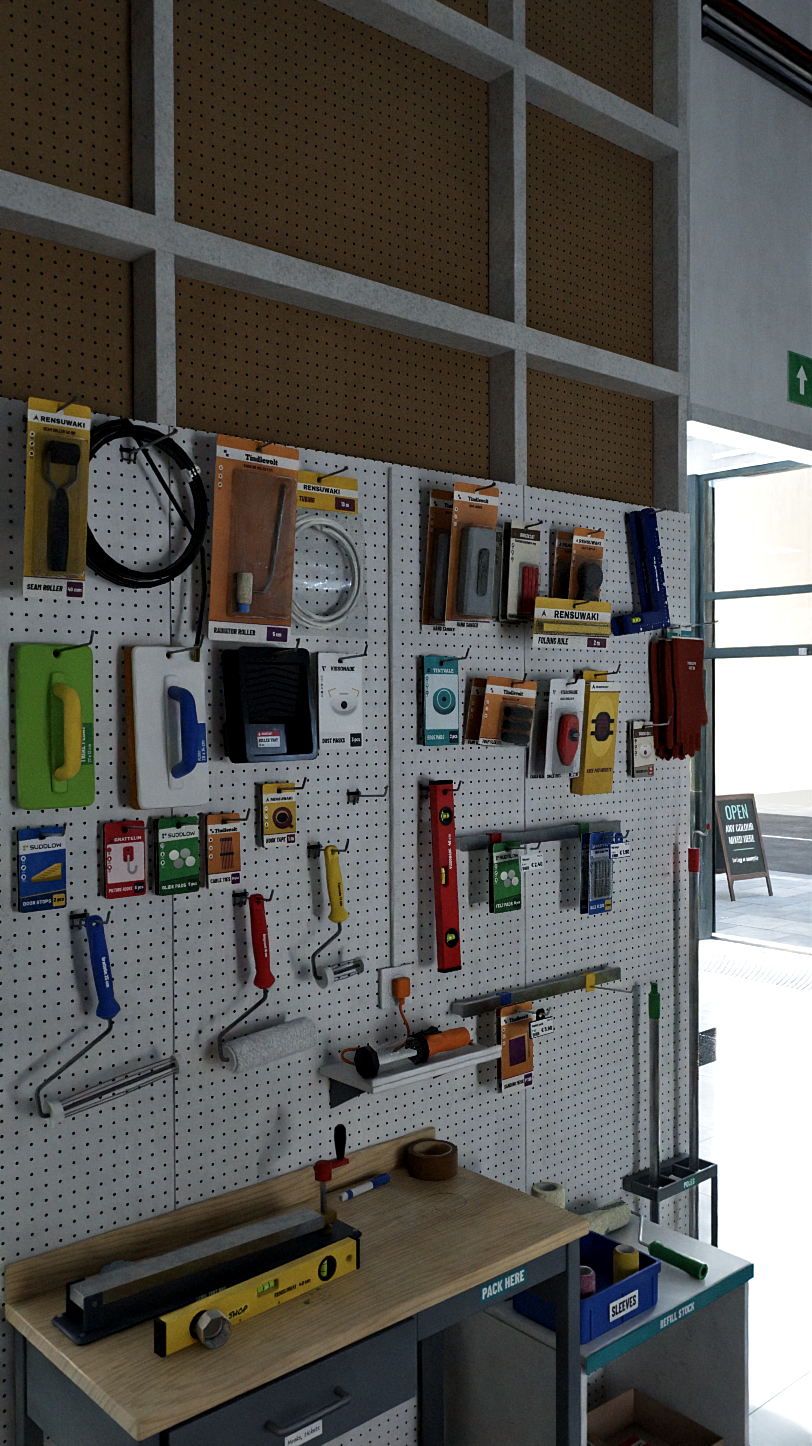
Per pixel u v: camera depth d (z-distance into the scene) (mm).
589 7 3036
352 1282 2005
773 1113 5348
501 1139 2721
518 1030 2636
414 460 2653
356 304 2428
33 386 2065
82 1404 1772
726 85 3278
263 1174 2285
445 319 2592
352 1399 1869
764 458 8788
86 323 2130
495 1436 2469
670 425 3178
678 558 3149
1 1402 1946
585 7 3025
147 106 2140
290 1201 2308
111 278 2161
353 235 2532
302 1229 2110
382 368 2589
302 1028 2237
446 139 2709
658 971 3106
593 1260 2612
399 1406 2521
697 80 3188
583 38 3021
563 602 2668
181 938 2162
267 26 2383
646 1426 2848
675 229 3158
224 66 2317
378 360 2581
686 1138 3194
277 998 2304
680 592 3156
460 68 2731
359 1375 1878
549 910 2823
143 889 2079
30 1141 1975
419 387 2661
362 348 2551
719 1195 4468
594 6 3049
